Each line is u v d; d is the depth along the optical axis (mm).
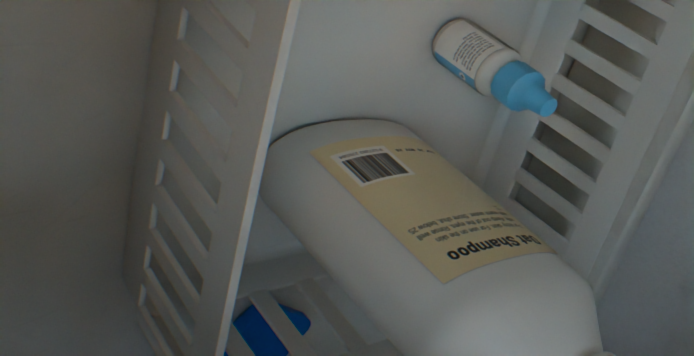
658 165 374
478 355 238
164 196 244
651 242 397
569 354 243
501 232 277
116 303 288
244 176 203
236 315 336
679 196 385
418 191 281
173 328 248
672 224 389
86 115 241
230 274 215
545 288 258
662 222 392
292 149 288
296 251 332
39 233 252
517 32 356
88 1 223
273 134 294
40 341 274
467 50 310
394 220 265
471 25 321
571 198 406
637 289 405
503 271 257
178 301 286
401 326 246
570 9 349
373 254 257
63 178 247
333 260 266
